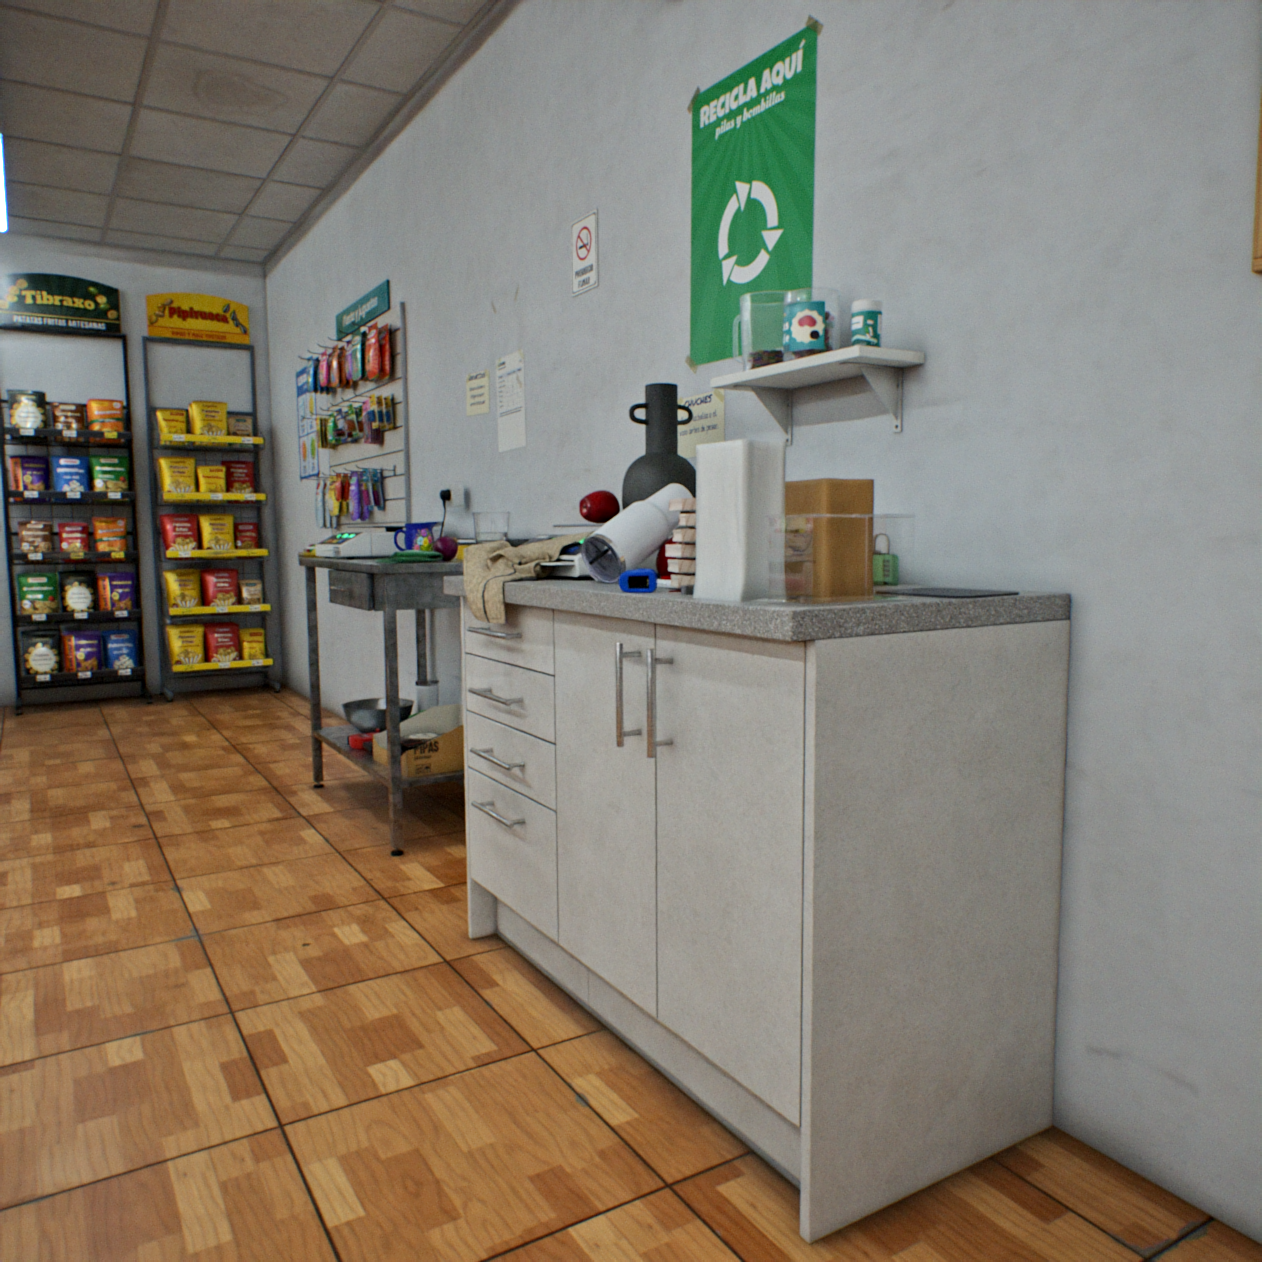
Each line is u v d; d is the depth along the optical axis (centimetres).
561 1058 180.8
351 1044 186.3
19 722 511.3
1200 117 130.8
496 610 198.7
